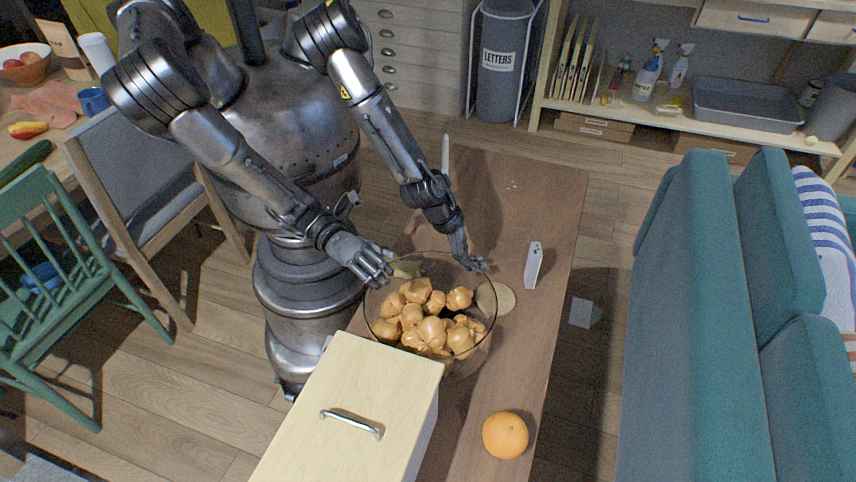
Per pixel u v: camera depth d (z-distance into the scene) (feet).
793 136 8.215
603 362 5.830
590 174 8.537
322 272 4.298
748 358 3.149
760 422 2.843
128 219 4.984
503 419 2.488
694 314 3.480
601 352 5.930
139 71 1.786
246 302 6.513
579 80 8.809
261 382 5.659
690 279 3.742
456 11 8.348
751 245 4.032
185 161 5.468
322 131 3.233
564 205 4.065
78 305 4.780
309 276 4.271
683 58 9.081
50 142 4.817
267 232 3.688
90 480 4.883
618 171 8.597
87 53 5.570
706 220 4.113
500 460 2.566
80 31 8.493
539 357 3.014
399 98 10.154
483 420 2.724
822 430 2.659
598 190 8.212
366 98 2.417
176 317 5.909
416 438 2.125
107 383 5.659
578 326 6.192
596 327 6.196
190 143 1.994
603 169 8.642
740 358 3.149
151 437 5.197
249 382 5.660
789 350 3.100
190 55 2.762
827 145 8.014
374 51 9.467
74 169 4.233
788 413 2.875
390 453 2.075
